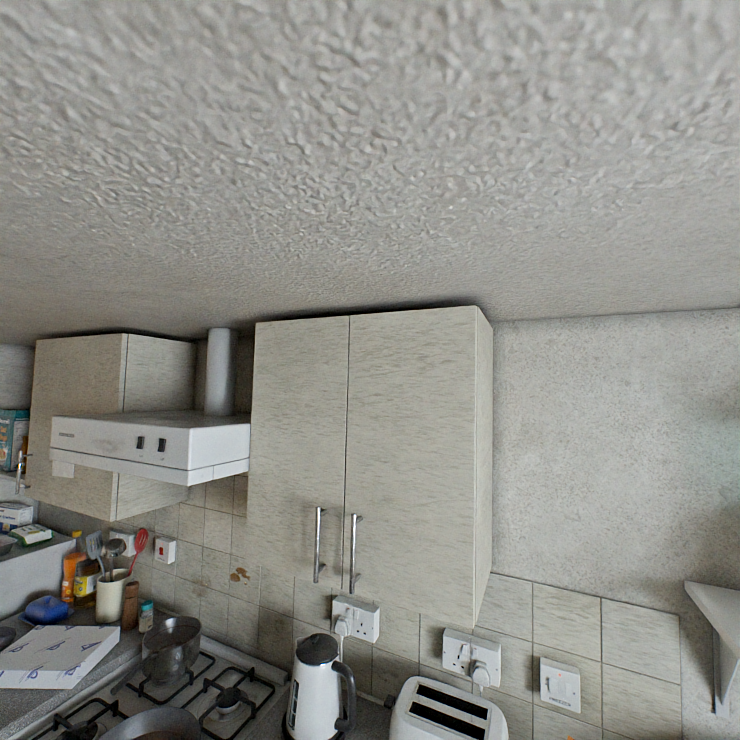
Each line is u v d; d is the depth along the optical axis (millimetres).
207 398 1211
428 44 213
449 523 730
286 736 942
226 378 1220
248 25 205
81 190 382
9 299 883
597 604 860
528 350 966
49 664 1118
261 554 927
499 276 622
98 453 948
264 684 1176
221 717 1062
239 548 1340
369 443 818
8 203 413
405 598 759
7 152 322
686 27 200
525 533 941
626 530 850
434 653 1014
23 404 1917
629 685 824
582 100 250
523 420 960
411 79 237
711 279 610
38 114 276
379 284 685
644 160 311
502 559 960
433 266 582
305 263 583
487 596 965
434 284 676
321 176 346
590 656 859
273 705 1053
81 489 1287
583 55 217
